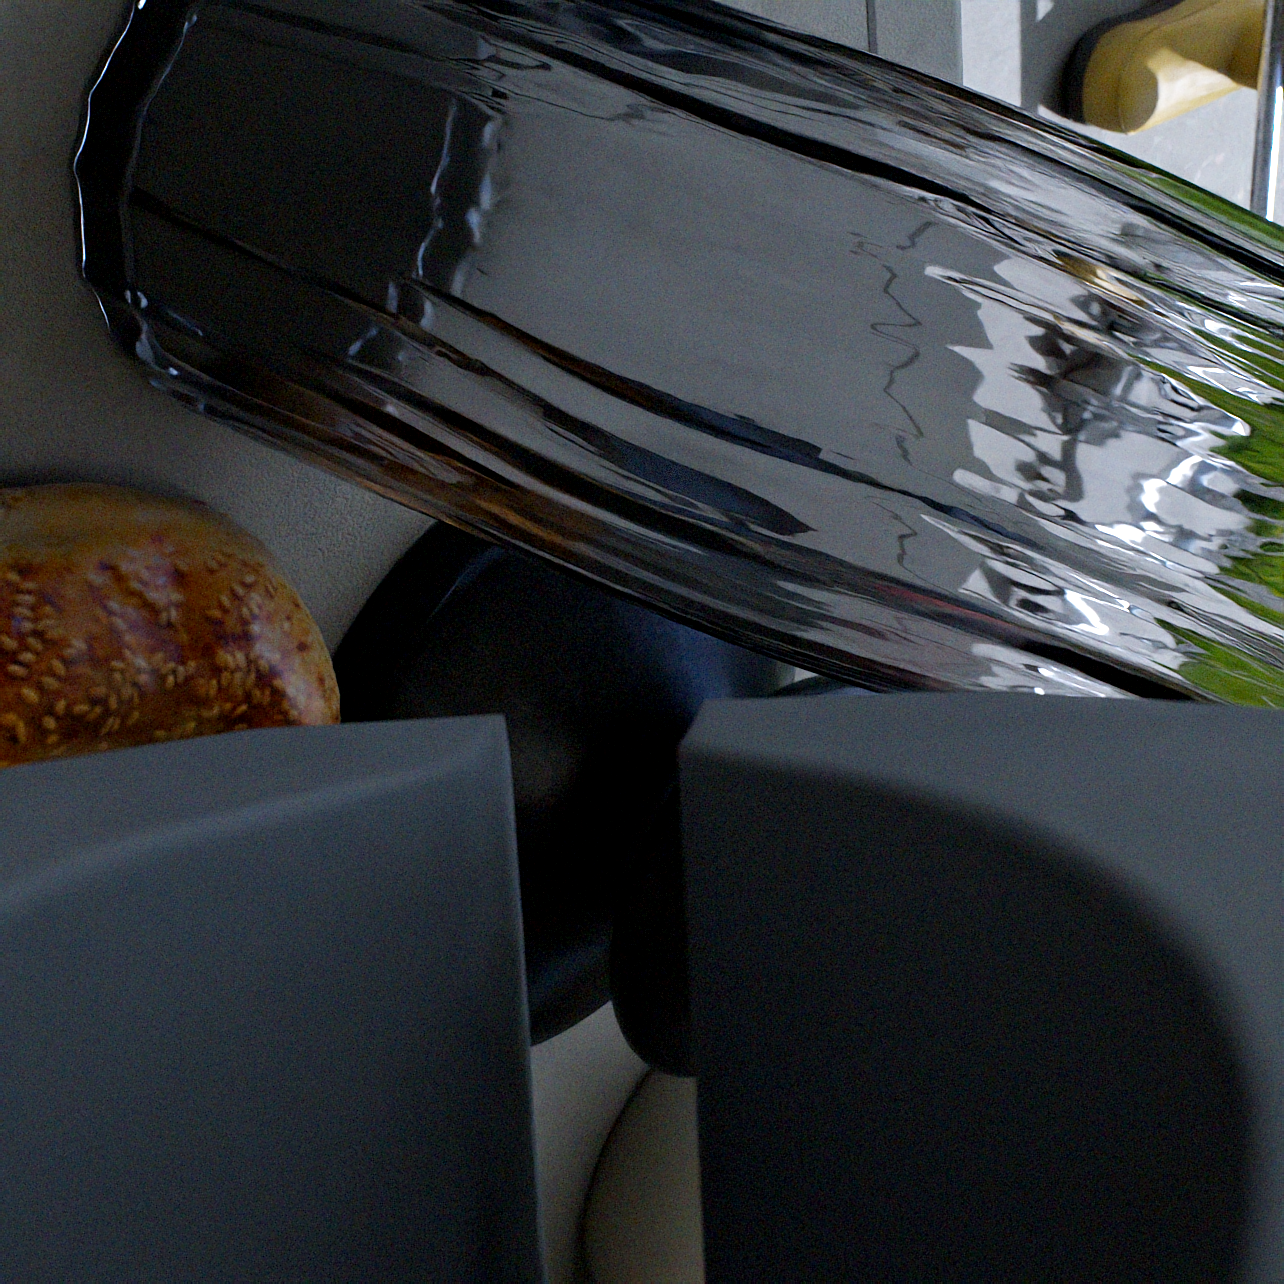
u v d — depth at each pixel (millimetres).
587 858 365
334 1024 58
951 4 419
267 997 54
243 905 53
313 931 56
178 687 286
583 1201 492
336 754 70
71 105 277
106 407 300
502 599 353
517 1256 76
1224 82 1889
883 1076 54
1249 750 55
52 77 273
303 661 304
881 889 52
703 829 64
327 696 310
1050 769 52
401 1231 62
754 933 61
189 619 289
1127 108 1843
